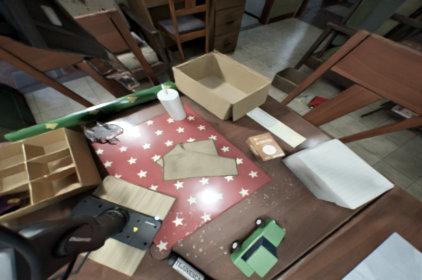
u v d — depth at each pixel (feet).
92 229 0.517
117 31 1.205
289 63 5.256
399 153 3.627
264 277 0.729
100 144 1.068
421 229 0.829
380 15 3.026
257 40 5.936
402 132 3.914
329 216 0.857
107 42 1.237
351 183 0.733
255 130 1.133
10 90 4.107
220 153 1.039
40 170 0.916
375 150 3.662
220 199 0.896
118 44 1.290
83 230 0.482
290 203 0.889
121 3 3.545
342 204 0.720
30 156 0.918
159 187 0.928
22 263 0.331
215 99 0.974
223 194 0.910
